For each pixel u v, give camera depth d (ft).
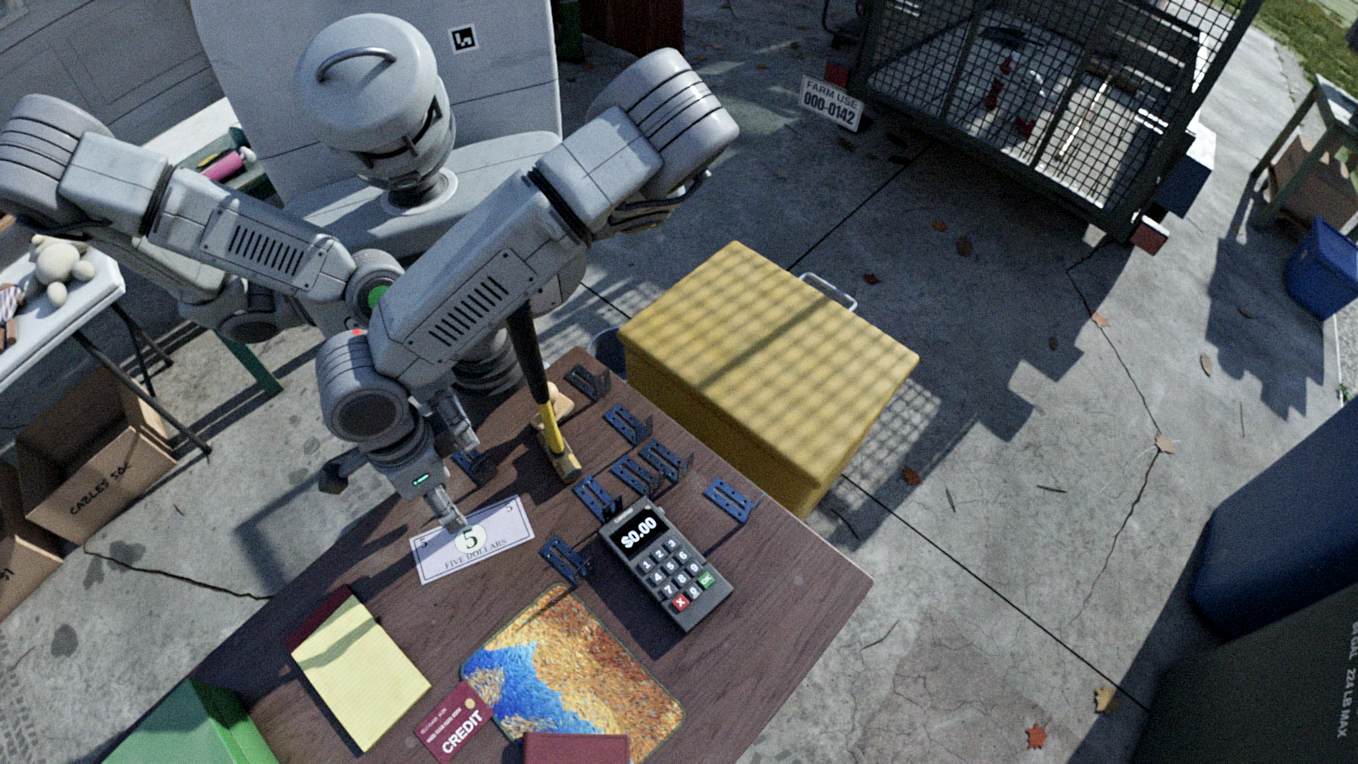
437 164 1.928
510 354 3.205
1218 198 8.347
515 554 2.272
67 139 1.065
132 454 4.664
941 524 4.922
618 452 2.537
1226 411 5.604
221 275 1.919
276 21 1.759
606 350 5.515
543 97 2.438
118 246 1.403
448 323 1.388
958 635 4.358
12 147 0.964
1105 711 3.877
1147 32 7.345
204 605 4.372
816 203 7.432
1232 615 3.879
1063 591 4.516
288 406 5.596
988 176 8.022
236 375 5.827
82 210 1.175
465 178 2.207
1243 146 9.863
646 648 2.072
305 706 1.888
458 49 2.130
